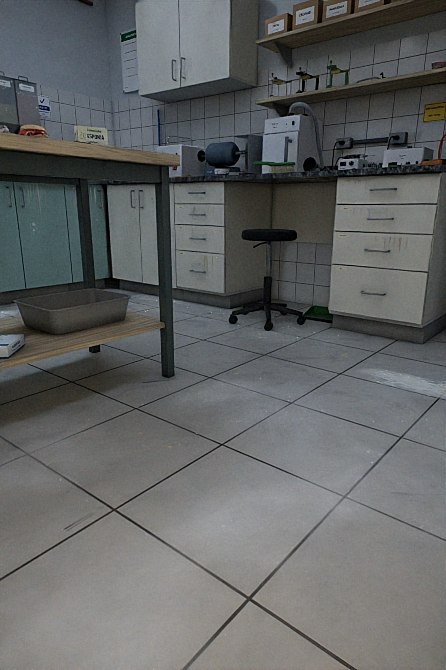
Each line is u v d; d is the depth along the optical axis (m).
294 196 3.269
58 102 3.901
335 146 2.977
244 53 3.137
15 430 1.490
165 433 1.472
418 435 1.474
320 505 1.127
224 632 0.797
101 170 1.526
